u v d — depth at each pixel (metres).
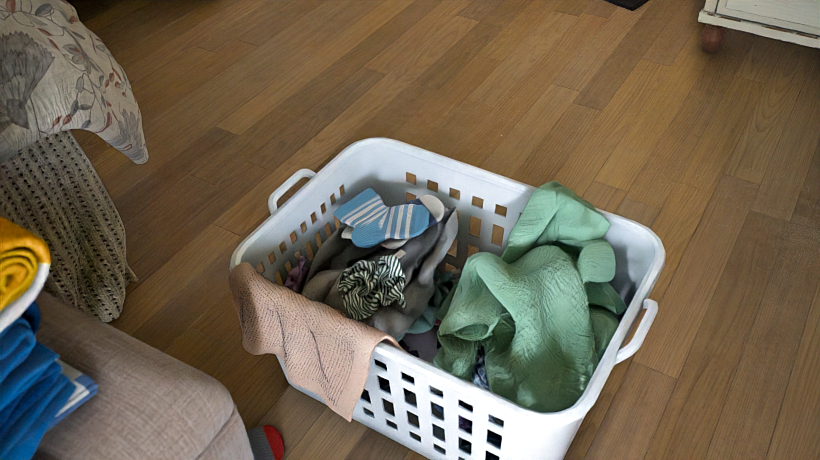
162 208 1.699
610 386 1.320
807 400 1.289
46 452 0.737
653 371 1.341
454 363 1.110
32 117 1.063
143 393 0.774
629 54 2.149
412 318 1.203
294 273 1.257
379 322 1.166
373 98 2.011
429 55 2.170
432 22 2.316
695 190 1.703
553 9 2.361
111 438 0.738
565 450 1.129
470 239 1.385
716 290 1.480
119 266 1.379
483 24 2.300
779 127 1.873
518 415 0.940
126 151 1.266
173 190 1.745
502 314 1.147
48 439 0.745
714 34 2.094
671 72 2.073
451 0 2.422
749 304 1.451
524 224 1.214
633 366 1.350
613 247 1.229
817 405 1.282
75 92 1.100
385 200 1.442
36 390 0.714
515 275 1.143
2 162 1.064
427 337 1.404
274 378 1.349
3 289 0.634
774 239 1.581
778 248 1.561
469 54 2.170
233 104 2.006
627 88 2.019
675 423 1.262
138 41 2.271
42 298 0.889
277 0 2.451
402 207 1.279
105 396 0.772
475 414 1.022
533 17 2.326
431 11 2.370
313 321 1.055
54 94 1.078
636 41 2.203
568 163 1.786
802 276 1.501
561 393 1.059
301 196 1.261
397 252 1.183
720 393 1.304
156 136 1.906
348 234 1.282
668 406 1.287
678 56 2.135
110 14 2.404
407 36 2.255
